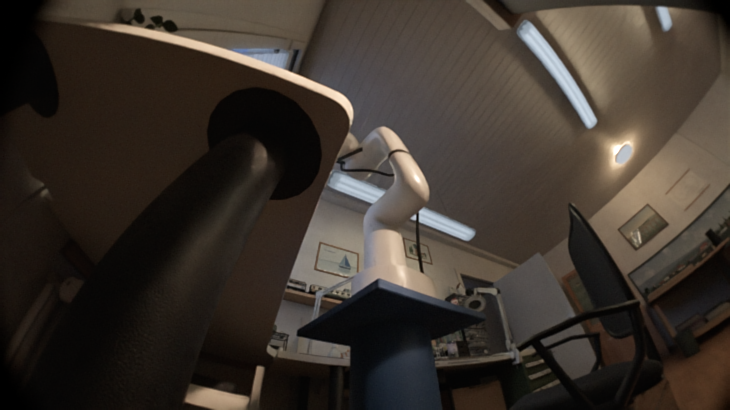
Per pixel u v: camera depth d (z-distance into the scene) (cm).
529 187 249.9
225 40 49.8
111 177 14.4
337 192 247.3
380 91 170.1
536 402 38.6
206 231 6.7
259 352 71.6
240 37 56.5
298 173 16.4
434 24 129.7
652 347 30.2
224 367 94.1
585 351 154.3
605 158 211.2
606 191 254.4
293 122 13.4
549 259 360.4
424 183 40.4
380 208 42.5
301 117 13.2
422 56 148.7
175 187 6.8
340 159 56.6
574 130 188.0
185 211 6.3
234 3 43.3
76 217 17.6
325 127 14.2
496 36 132.1
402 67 155.5
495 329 286.3
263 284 29.9
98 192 15.4
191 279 5.6
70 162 11.7
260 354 74.9
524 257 372.0
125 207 17.5
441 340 176.1
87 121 9.7
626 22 91.8
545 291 226.9
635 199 227.0
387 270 30.1
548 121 184.0
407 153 44.6
